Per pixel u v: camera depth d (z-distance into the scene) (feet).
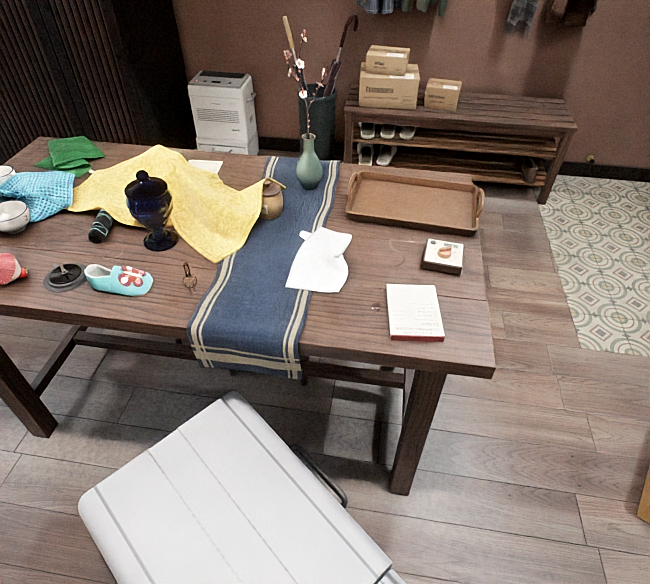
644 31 7.499
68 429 5.236
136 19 7.221
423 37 8.047
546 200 8.483
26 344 6.095
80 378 5.731
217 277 3.472
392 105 7.939
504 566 4.297
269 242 3.781
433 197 4.250
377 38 8.169
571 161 9.139
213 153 4.831
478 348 3.022
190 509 3.126
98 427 5.257
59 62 7.300
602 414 5.445
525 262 7.387
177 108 8.916
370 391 5.636
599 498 4.749
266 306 3.266
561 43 7.792
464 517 4.603
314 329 3.123
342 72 8.653
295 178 4.491
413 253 3.705
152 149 4.614
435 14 7.784
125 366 5.860
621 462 5.027
